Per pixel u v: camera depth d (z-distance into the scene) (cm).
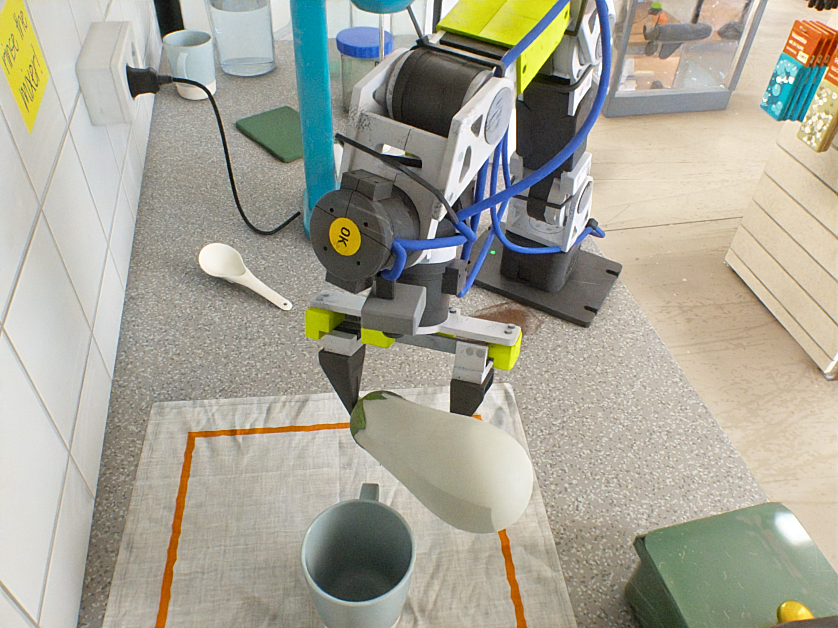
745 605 45.5
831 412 189.0
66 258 58.3
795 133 196.0
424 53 43.4
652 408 68.4
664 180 278.3
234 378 69.0
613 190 270.8
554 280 78.4
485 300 79.6
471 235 45.0
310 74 74.5
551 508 59.4
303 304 77.7
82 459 56.1
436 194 40.5
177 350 71.5
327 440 63.6
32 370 47.9
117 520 56.8
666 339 208.1
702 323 214.3
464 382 49.1
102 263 69.7
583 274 82.5
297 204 92.7
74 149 64.6
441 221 46.3
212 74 113.2
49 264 54.0
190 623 50.7
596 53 55.8
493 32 45.0
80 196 64.7
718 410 187.8
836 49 167.8
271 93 117.7
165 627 50.4
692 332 211.0
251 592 52.7
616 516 59.1
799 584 46.7
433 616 51.9
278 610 51.7
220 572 53.6
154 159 99.8
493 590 53.6
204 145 103.5
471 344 48.9
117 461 61.1
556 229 77.8
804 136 171.2
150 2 122.5
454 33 46.0
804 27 168.3
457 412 50.8
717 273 233.7
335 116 112.3
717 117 324.0
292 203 92.8
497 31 45.1
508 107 43.9
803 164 195.5
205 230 87.4
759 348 206.9
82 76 68.5
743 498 61.0
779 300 210.9
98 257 68.4
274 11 135.7
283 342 73.1
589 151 293.6
